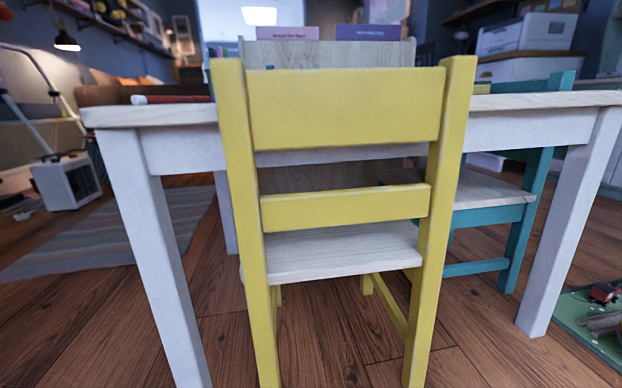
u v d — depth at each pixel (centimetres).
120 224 114.2
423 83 27.6
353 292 70.0
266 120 26.4
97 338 58.6
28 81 183.0
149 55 379.4
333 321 61.0
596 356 50.9
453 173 31.0
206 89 232.3
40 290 74.8
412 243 39.2
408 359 43.1
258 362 36.6
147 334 59.2
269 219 30.2
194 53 483.2
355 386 47.0
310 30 79.9
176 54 464.1
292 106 26.4
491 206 57.6
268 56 79.8
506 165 190.9
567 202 45.4
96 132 27.4
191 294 71.2
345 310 64.1
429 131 29.5
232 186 27.5
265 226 30.4
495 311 62.3
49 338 59.0
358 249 38.1
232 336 58.0
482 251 86.5
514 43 153.6
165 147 30.1
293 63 81.8
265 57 79.7
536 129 38.9
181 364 39.8
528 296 54.3
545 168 55.7
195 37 475.3
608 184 124.8
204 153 31.2
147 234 32.0
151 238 32.3
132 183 29.7
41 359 54.1
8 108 141.2
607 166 123.2
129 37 295.5
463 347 53.7
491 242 91.6
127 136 28.0
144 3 378.4
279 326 60.1
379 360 51.6
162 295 35.2
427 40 250.3
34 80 187.8
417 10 256.7
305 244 39.9
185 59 468.1
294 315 63.1
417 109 28.4
